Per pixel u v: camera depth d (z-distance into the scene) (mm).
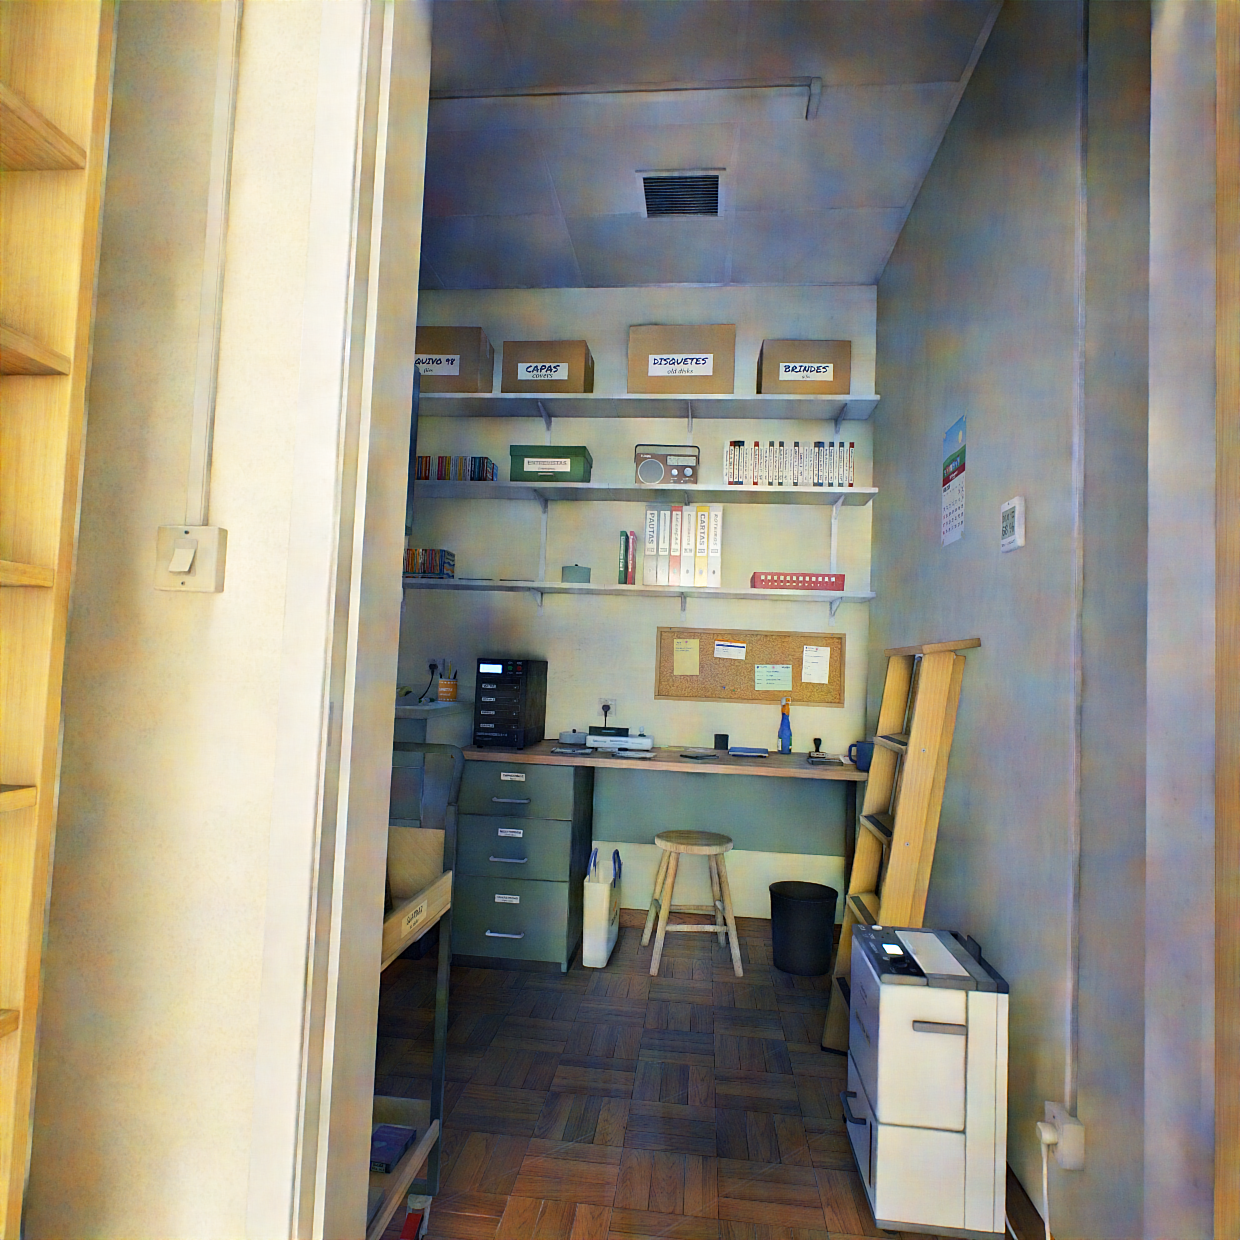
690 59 2245
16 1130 673
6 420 706
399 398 1106
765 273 3429
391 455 1085
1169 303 1006
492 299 3663
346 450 951
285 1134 895
